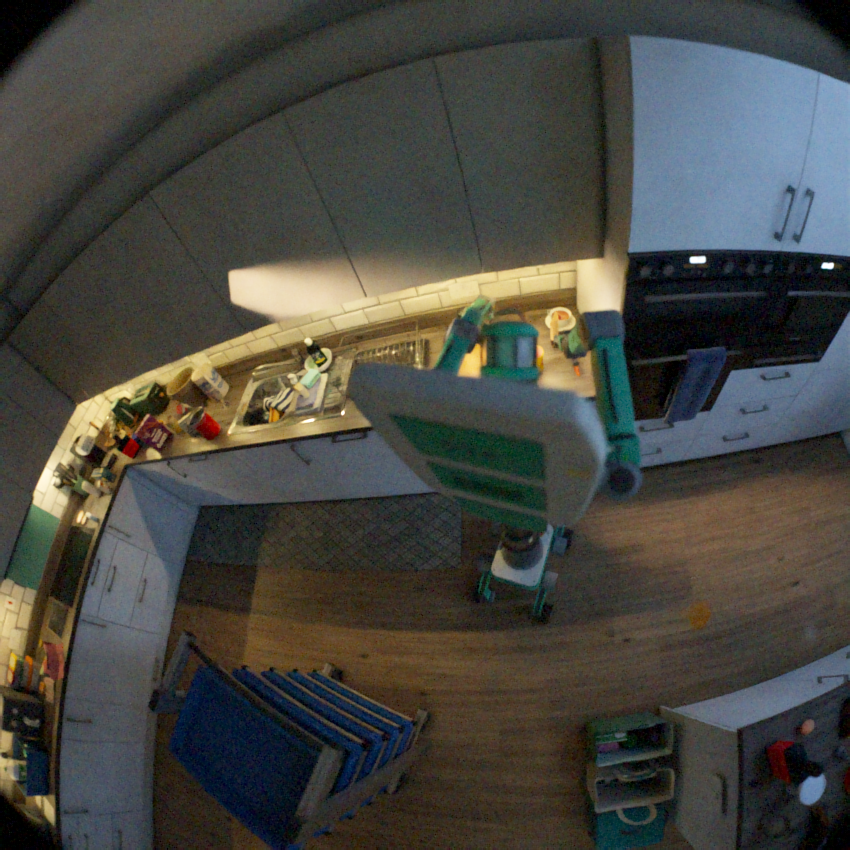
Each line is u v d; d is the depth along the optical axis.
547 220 1.023
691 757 0.858
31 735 0.832
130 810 1.075
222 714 0.880
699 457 1.963
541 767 1.290
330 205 0.991
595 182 0.894
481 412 0.464
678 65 0.436
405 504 2.352
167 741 1.628
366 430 1.624
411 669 1.751
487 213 1.019
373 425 0.680
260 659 1.940
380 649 1.853
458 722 1.528
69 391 1.701
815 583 1.293
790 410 1.424
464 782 1.324
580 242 1.077
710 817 0.580
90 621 1.499
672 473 1.985
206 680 0.952
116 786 1.100
